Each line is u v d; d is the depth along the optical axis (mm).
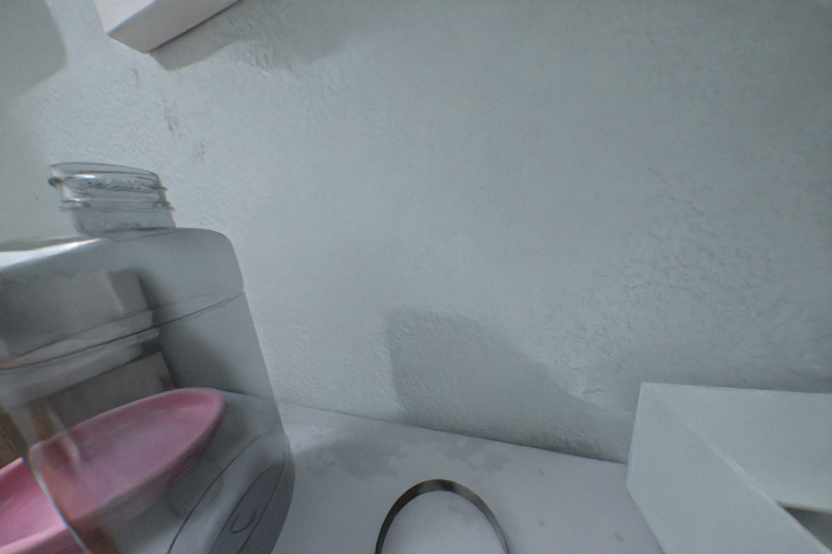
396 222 160
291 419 207
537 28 113
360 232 170
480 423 183
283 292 208
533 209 134
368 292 182
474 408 181
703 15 97
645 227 121
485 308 158
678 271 122
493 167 134
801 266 108
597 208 125
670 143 110
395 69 136
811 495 67
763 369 122
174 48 176
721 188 109
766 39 94
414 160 146
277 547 121
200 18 159
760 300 115
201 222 216
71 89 220
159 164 212
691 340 128
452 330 169
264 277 210
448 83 130
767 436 85
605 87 112
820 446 80
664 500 105
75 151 243
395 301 177
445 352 176
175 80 183
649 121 110
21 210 308
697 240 117
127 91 201
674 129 109
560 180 127
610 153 118
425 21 126
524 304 149
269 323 224
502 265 147
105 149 228
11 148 277
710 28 98
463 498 135
